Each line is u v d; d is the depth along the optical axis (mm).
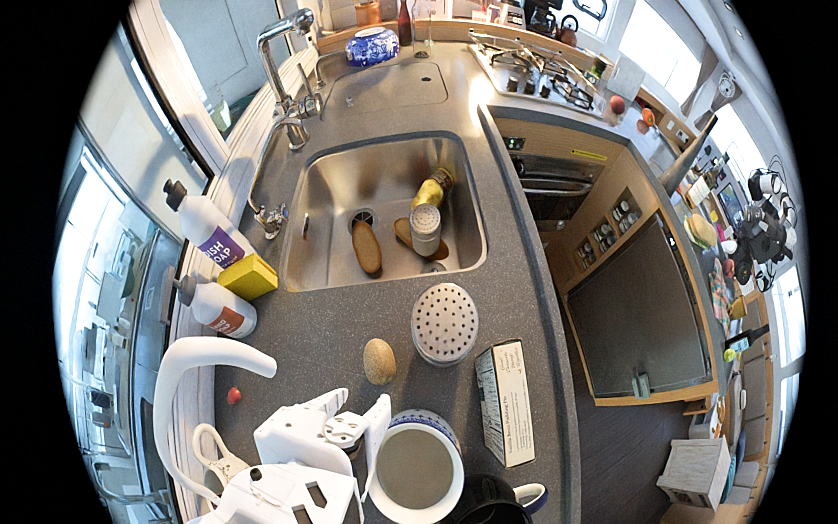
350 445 92
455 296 212
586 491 832
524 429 172
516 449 166
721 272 319
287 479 63
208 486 125
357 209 590
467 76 558
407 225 546
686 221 368
